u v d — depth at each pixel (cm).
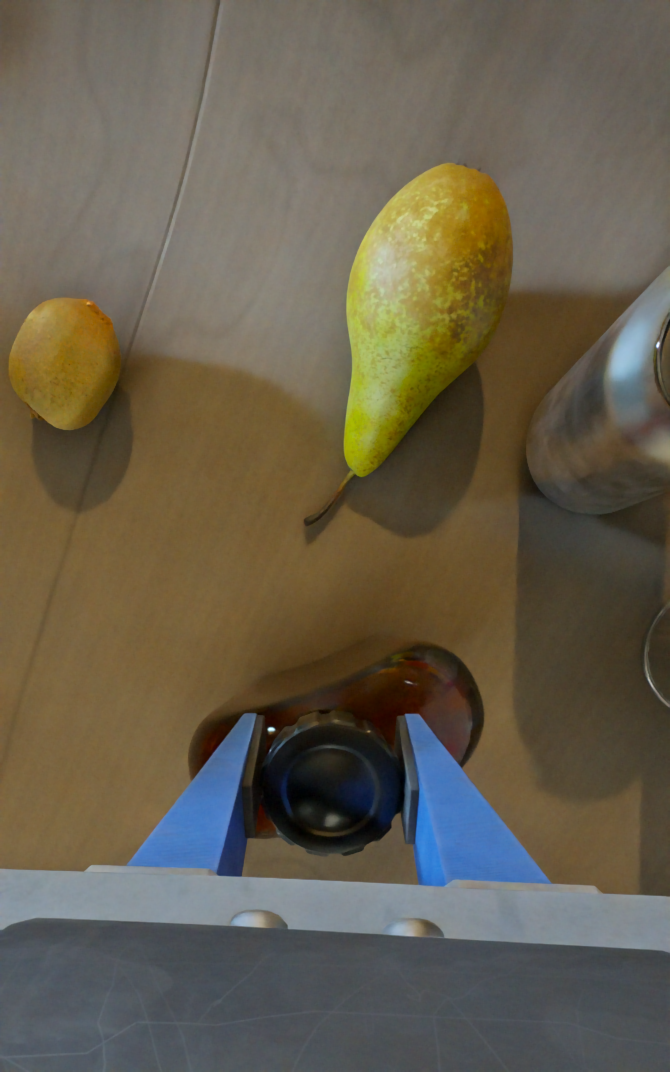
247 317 32.3
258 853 37.1
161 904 7.7
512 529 32.4
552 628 33.0
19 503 35.3
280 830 14.6
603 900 7.4
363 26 30.0
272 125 30.8
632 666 32.8
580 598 32.6
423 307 25.6
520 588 32.8
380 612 33.9
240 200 31.4
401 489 32.7
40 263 33.1
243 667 35.3
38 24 31.6
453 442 32.1
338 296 31.6
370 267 26.2
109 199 32.2
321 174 30.8
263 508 33.7
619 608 32.4
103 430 34.1
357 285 27.0
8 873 8.4
